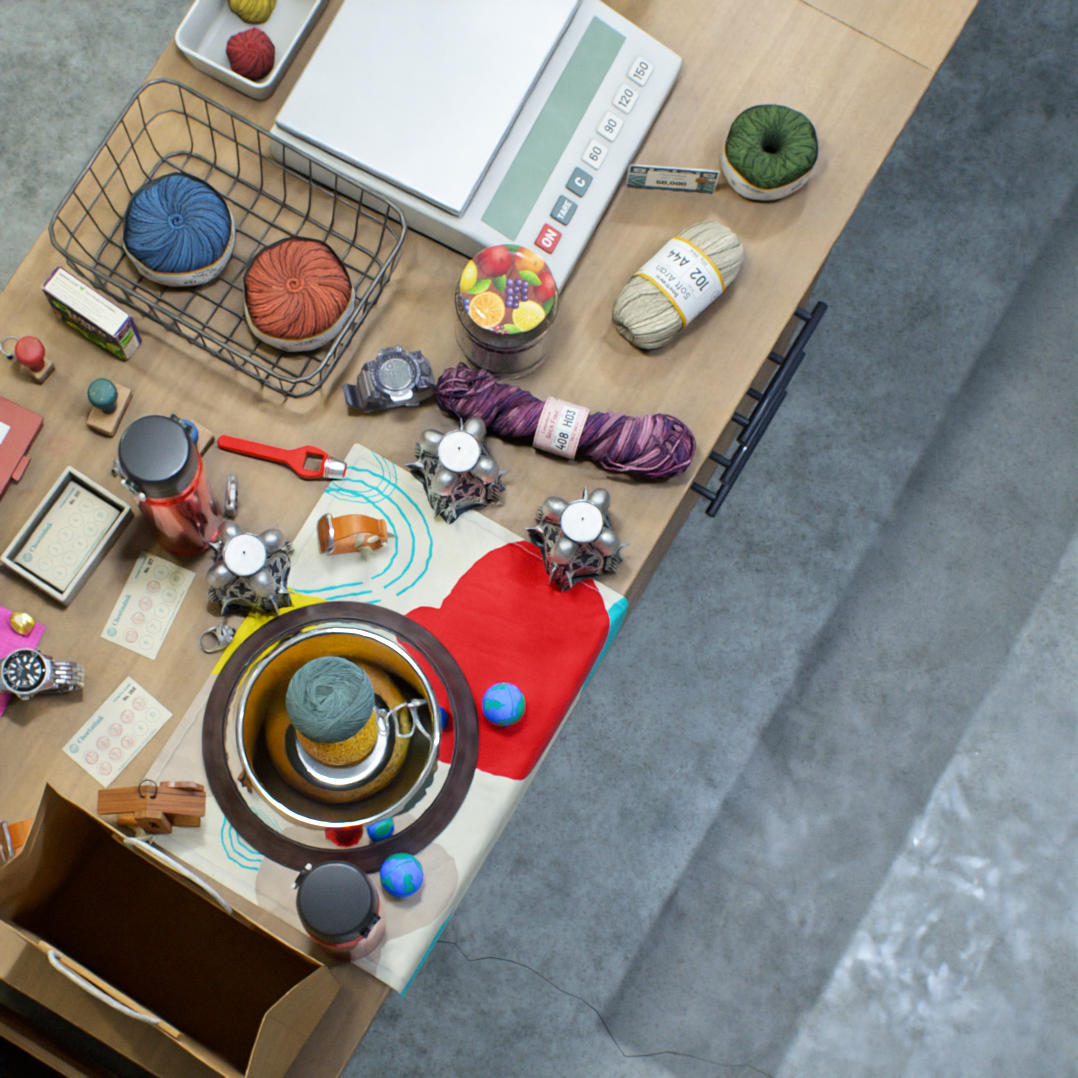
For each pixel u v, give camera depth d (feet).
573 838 9.614
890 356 10.076
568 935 9.525
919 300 10.133
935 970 9.488
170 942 6.585
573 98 6.953
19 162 10.294
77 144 10.313
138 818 6.412
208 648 6.785
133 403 6.953
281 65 7.004
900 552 9.880
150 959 6.575
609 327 7.001
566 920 9.539
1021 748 9.690
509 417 6.789
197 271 6.860
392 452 6.916
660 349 6.984
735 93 7.169
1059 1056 9.410
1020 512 9.917
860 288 10.146
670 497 6.881
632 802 9.646
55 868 6.168
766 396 7.260
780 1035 9.432
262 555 6.552
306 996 5.961
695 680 9.760
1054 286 10.144
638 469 6.768
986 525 9.905
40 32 10.433
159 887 6.620
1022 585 9.846
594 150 6.956
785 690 9.749
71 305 6.773
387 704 6.709
